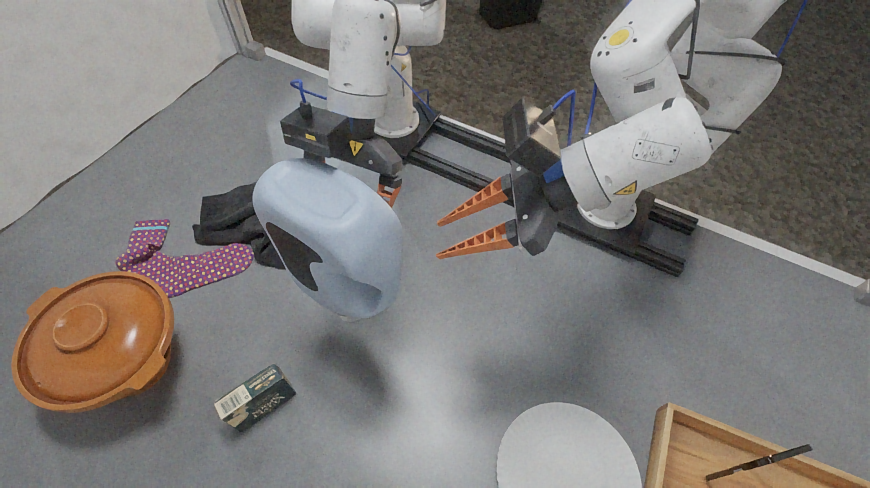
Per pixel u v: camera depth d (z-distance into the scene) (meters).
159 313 0.789
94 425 0.812
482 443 0.798
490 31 2.820
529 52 2.706
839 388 0.852
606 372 0.867
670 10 0.457
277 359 0.879
